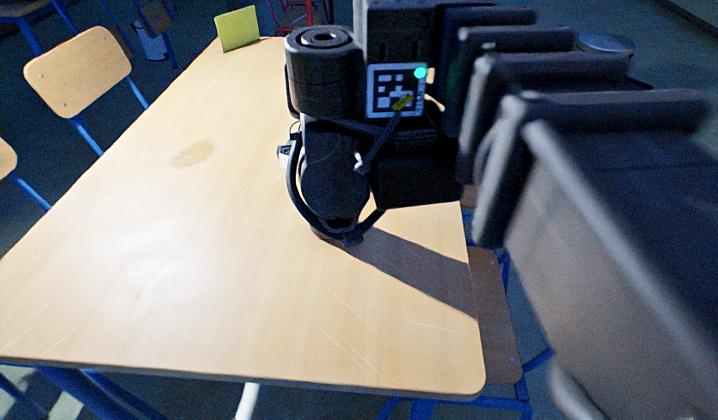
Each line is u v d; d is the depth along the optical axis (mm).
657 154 100
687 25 3726
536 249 111
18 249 665
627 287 68
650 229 80
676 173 94
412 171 207
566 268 96
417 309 582
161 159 856
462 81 168
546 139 95
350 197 235
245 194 771
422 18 174
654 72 2944
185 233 693
